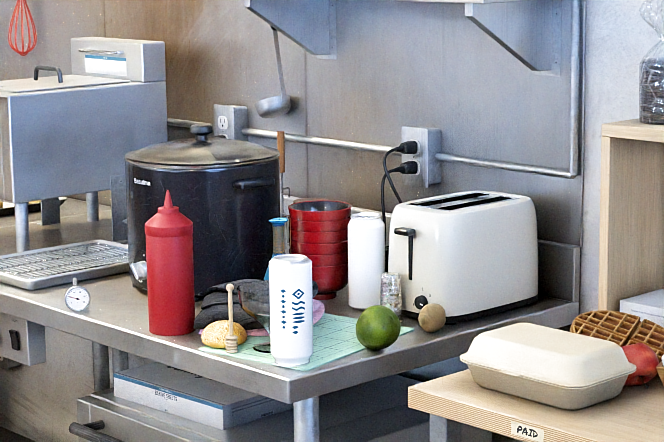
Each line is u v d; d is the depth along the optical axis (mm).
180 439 2710
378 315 2452
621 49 2655
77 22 3843
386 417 2794
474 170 2936
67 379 4116
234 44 3407
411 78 3024
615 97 2679
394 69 3055
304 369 2374
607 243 2513
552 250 2803
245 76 3394
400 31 3029
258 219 2846
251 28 3357
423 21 2980
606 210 2505
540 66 2744
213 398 2769
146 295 2884
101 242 3283
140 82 3396
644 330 2419
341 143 3169
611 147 2487
